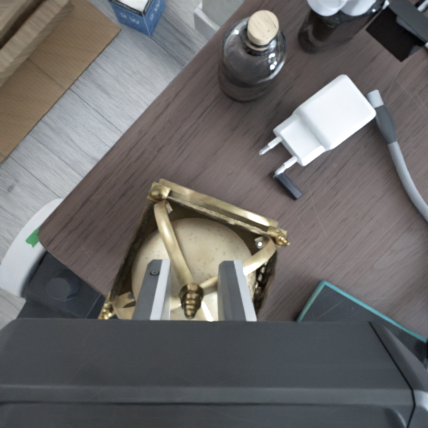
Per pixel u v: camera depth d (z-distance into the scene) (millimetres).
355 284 320
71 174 870
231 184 315
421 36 255
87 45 851
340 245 318
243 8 308
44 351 91
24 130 859
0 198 871
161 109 311
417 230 318
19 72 854
